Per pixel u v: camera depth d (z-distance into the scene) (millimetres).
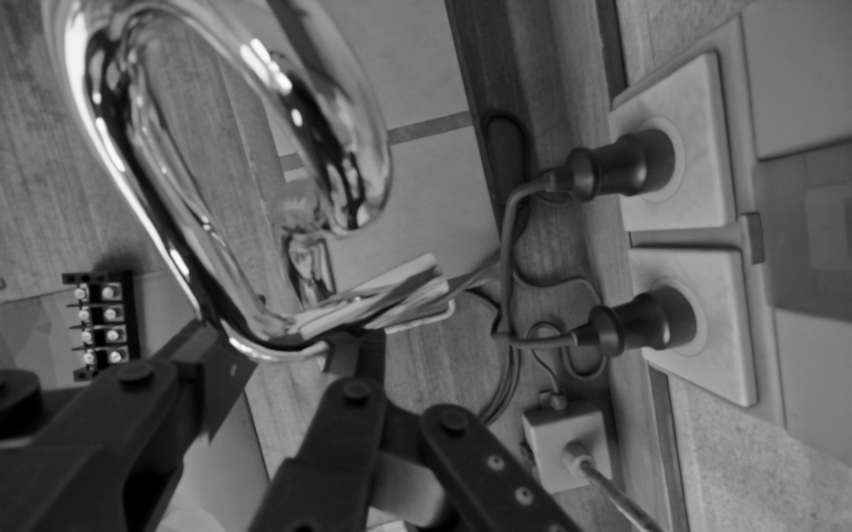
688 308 212
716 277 192
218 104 371
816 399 163
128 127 55
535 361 398
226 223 382
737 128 174
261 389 399
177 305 384
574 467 365
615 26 311
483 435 66
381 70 294
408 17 292
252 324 77
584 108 354
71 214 372
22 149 363
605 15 309
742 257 185
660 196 220
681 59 197
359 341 92
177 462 71
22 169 365
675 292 220
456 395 414
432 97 299
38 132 363
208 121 372
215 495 404
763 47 155
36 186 367
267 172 307
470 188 307
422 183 304
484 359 412
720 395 218
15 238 370
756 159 170
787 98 150
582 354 419
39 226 371
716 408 295
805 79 142
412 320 350
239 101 301
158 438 66
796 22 141
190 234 65
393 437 68
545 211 402
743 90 168
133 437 54
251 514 409
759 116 162
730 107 175
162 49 363
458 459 60
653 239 248
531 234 403
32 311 375
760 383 190
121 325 361
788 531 253
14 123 361
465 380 413
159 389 63
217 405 83
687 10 249
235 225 382
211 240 68
